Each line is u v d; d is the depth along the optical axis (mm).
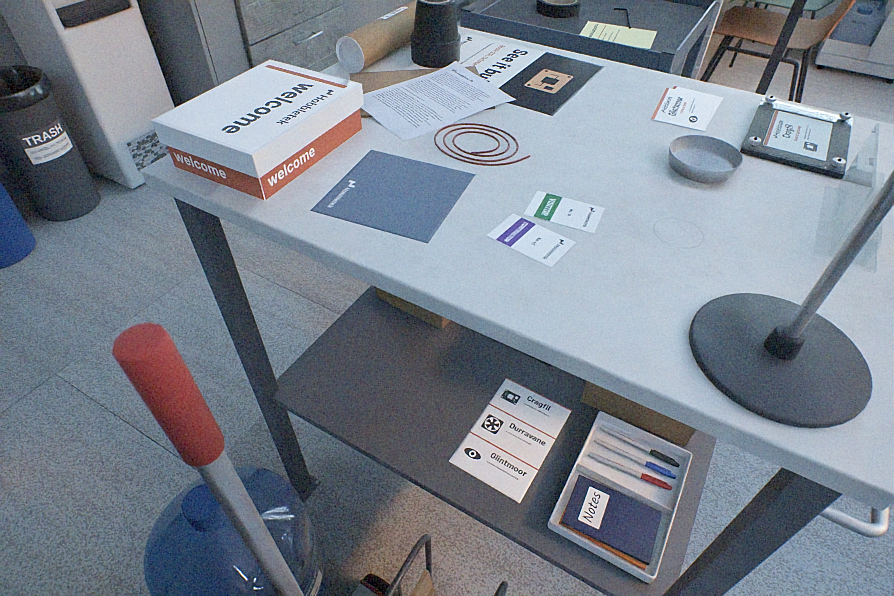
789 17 2029
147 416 1473
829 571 1219
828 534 1277
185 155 667
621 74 913
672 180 690
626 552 836
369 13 2713
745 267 576
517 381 1081
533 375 1092
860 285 559
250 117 656
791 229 623
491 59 949
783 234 616
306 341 1666
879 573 1217
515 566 1217
